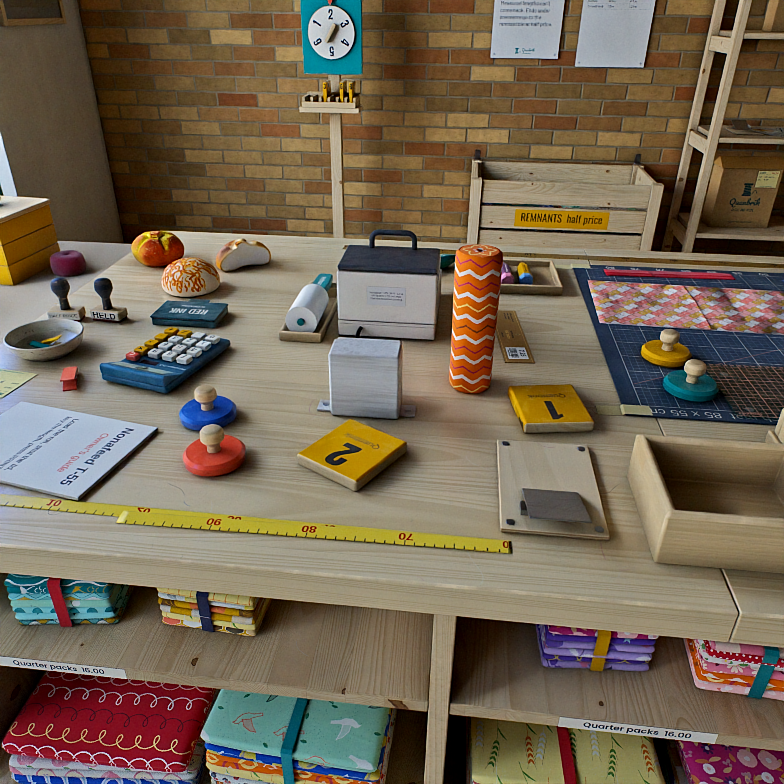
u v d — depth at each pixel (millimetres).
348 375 851
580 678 798
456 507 726
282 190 3486
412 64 3124
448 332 1113
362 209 3486
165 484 757
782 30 2679
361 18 2828
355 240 1543
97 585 823
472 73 3114
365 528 694
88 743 954
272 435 844
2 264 2388
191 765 959
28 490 746
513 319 1158
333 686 786
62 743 955
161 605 848
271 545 673
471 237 3022
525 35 3005
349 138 3320
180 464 790
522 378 978
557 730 903
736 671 760
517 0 2943
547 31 2987
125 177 3549
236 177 3480
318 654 824
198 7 3111
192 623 853
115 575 673
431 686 755
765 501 726
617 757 873
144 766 936
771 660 741
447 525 700
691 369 916
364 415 878
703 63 2944
